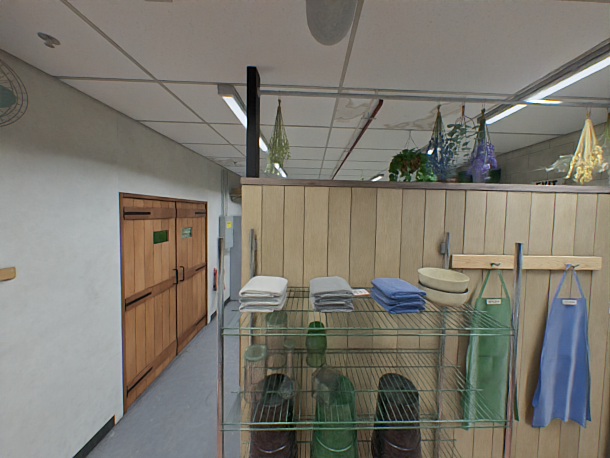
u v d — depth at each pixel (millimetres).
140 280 1990
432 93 1373
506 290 1193
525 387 1275
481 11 820
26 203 1170
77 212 1427
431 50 1019
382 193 1196
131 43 1014
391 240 1209
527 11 816
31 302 1199
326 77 1238
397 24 883
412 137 2170
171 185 2382
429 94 1390
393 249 1212
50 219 1280
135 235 1923
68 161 1369
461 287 899
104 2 815
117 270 1732
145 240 2041
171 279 2420
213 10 838
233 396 2026
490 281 1239
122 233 1770
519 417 1282
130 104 1605
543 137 2097
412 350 1244
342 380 1045
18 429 1155
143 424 1745
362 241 1204
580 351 1227
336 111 1649
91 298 1530
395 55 1056
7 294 1103
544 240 1239
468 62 1093
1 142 1072
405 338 1239
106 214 1630
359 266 1210
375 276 1215
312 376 1231
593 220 1242
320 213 1191
